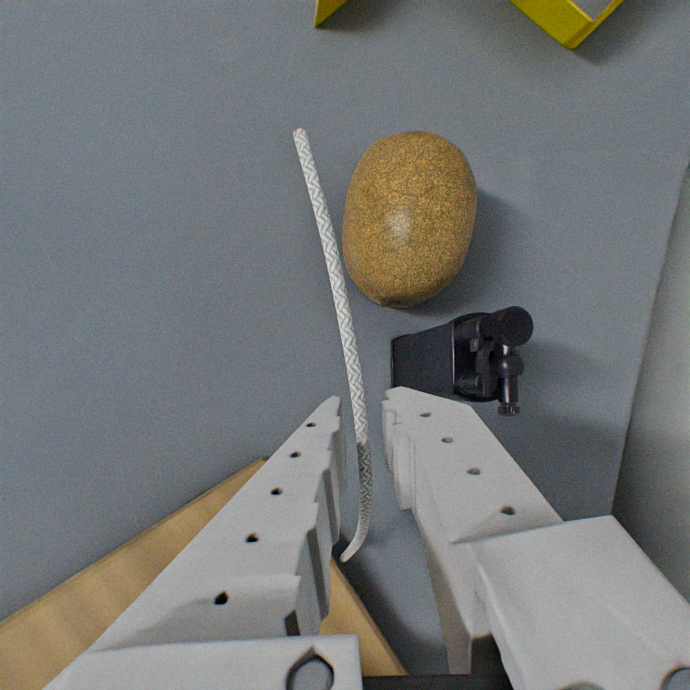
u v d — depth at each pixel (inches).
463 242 5.57
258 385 6.62
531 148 7.67
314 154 6.86
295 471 3.37
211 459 6.46
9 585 5.94
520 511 2.86
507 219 7.55
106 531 6.16
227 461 6.51
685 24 8.30
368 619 6.45
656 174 8.20
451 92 7.36
